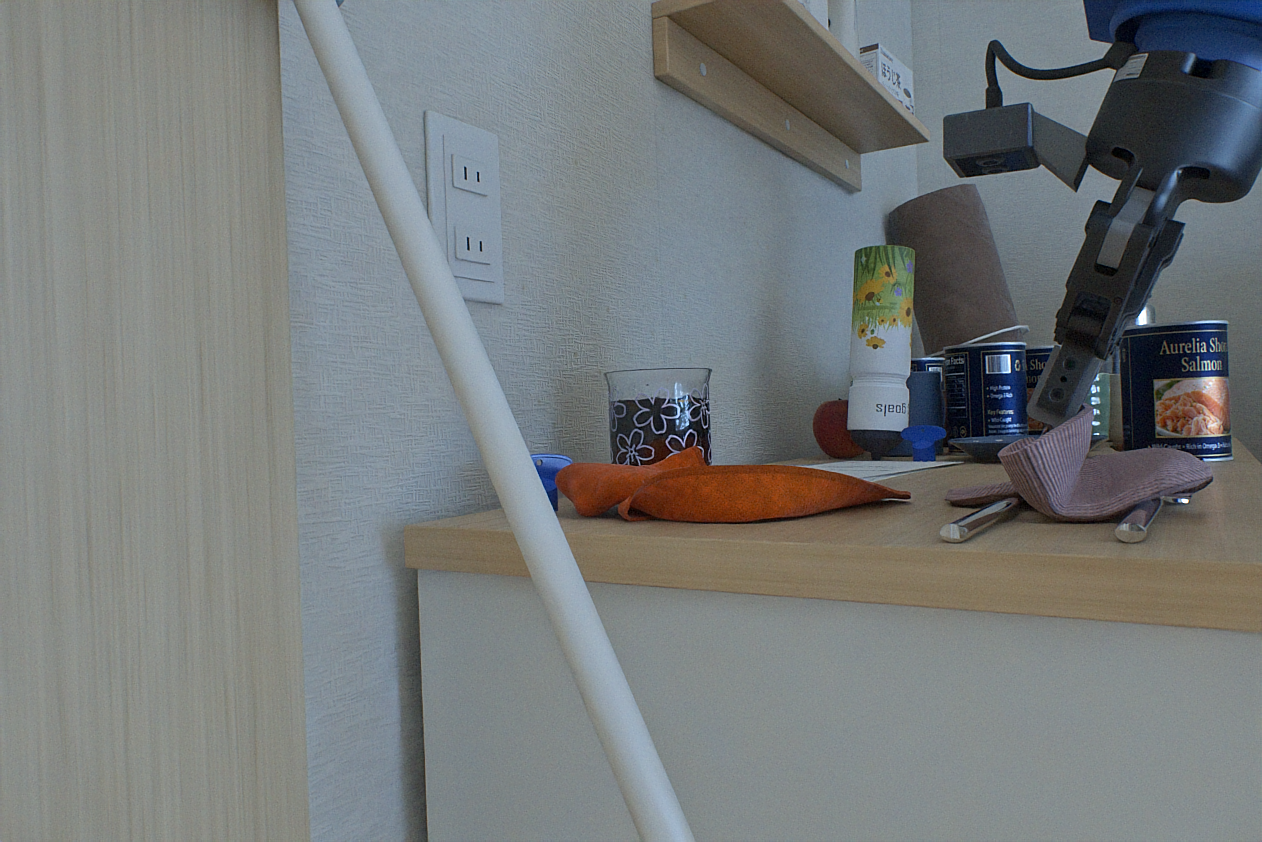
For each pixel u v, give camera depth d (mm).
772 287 1079
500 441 367
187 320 396
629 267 804
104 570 362
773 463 984
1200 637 336
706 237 935
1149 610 336
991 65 480
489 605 511
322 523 513
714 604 439
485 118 644
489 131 647
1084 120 1538
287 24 503
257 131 429
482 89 642
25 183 342
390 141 404
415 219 392
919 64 1676
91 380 361
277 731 428
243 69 424
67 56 357
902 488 641
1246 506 471
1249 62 399
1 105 336
